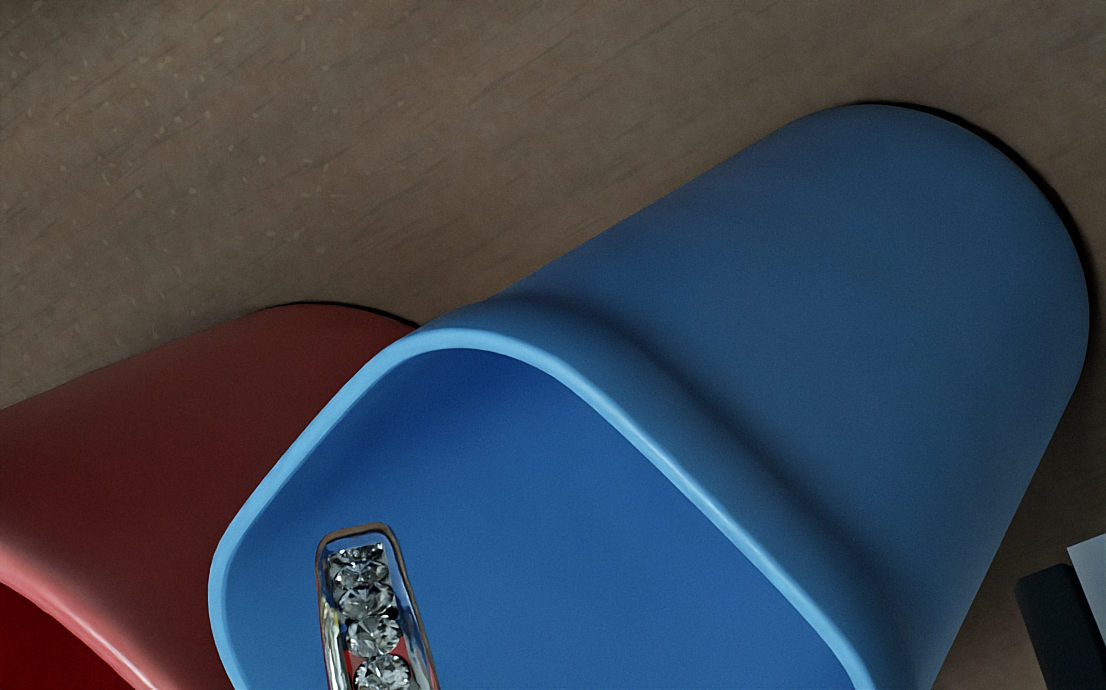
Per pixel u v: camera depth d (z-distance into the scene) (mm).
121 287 390
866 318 261
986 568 266
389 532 71
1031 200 300
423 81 346
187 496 302
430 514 287
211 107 366
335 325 357
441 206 354
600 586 299
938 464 253
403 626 66
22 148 387
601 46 330
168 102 369
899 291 268
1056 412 293
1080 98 301
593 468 307
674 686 294
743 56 321
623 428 226
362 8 346
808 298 257
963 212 288
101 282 391
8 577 281
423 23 342
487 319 233
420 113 349
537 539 297
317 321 358
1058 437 322
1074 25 298
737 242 260
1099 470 321
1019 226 294
